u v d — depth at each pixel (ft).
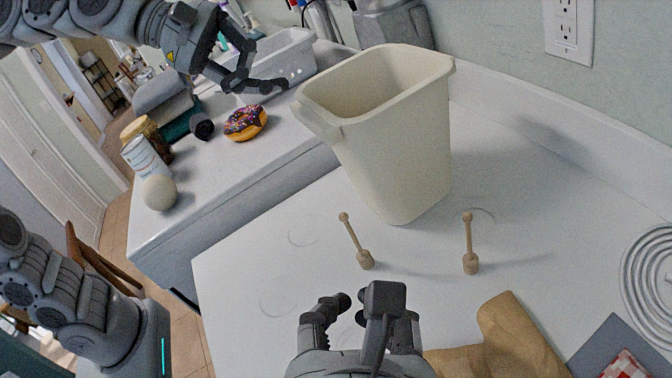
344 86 1.568
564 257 1.209
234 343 1.423
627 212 1.217
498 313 1.060
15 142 6.191
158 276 2.005
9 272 1.162
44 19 0.845
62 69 15.084
